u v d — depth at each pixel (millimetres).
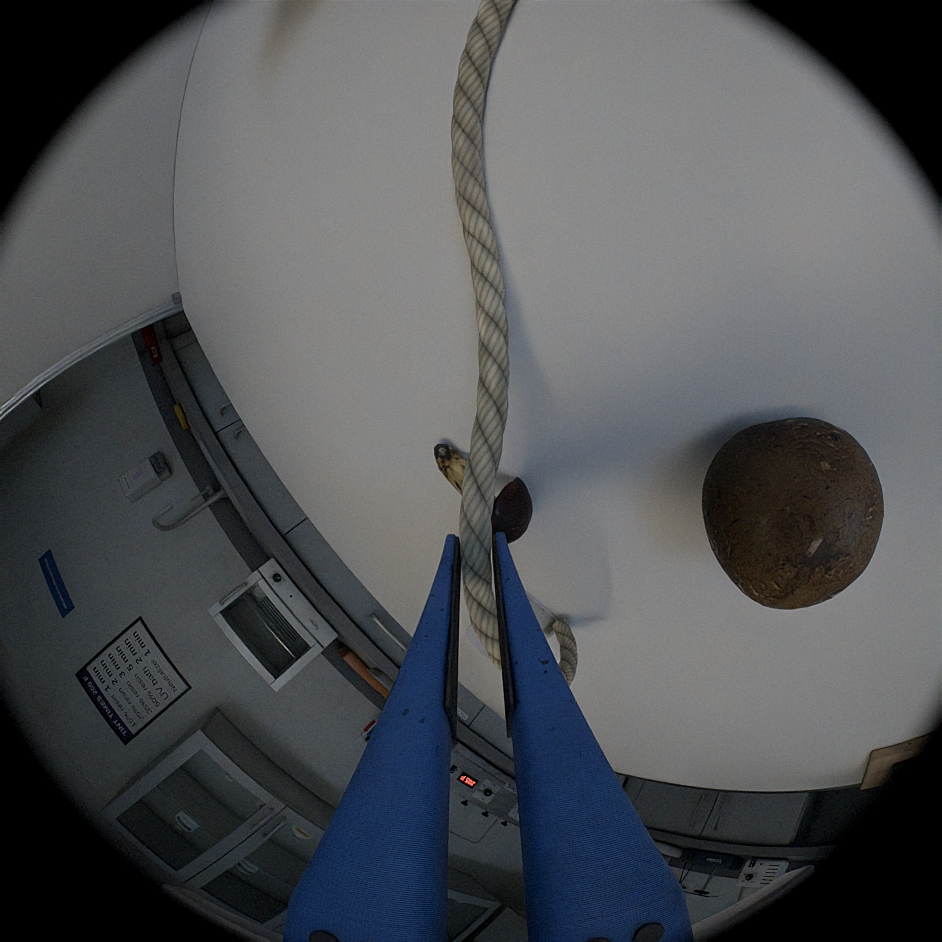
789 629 104
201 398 797
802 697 108
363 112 98
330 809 821
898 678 56
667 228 74
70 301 246
